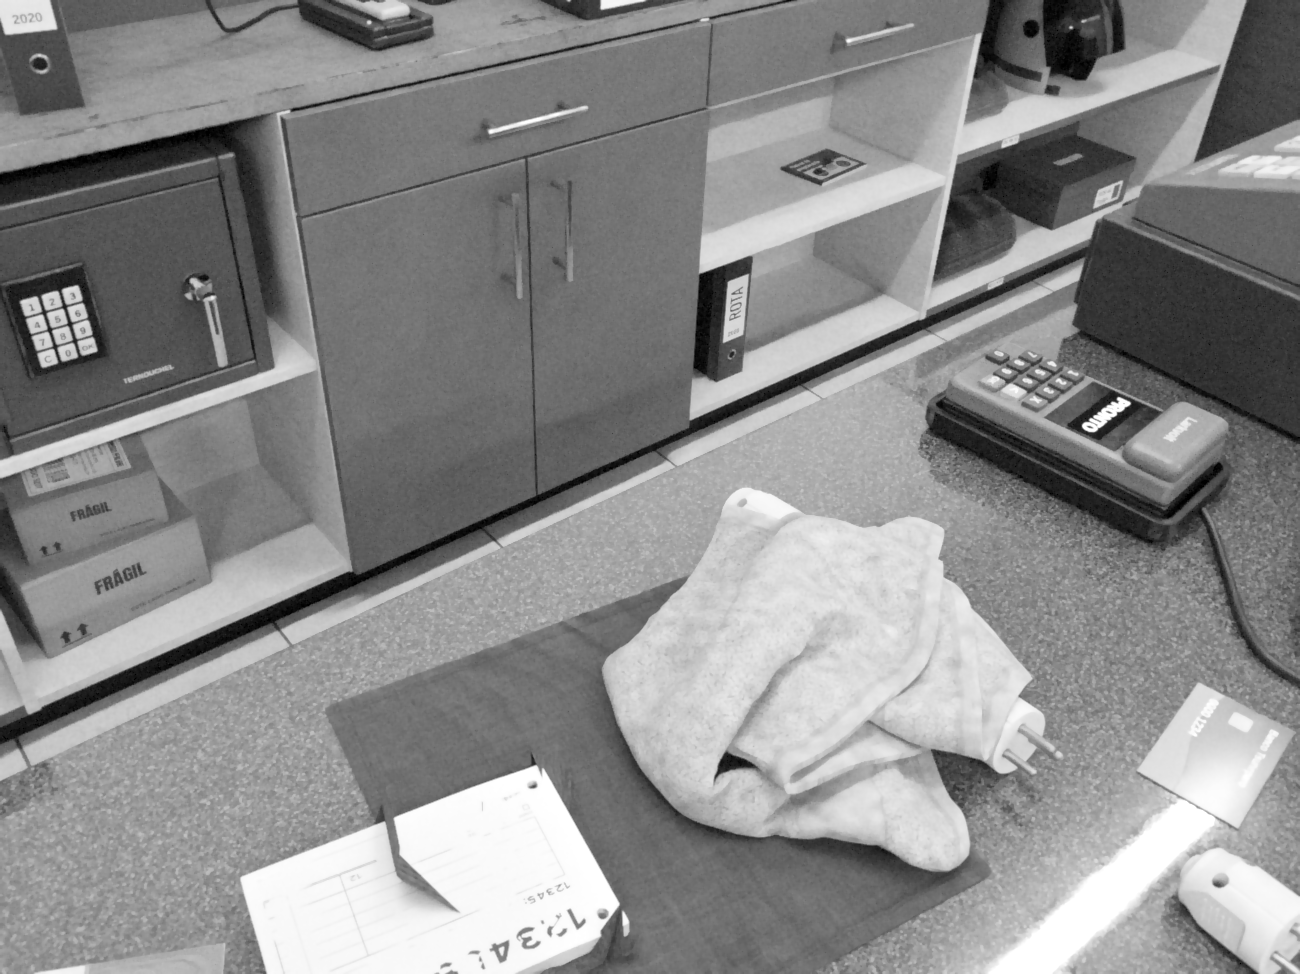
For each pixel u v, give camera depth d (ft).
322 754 2.046
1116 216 3.038
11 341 4.756
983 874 1.895
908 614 2.159
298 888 1.797
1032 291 9.791
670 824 1.951
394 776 2.010
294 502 6.842
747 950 1.779
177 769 2.012
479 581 2.400
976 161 10.251
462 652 2.245
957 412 2.807
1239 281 2.825
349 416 5.873
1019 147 10.561
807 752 1.877
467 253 5.830
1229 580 2.442
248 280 5.269
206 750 2.045
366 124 5.145
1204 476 2.631
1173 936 1.823
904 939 1.805
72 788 1.975
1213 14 9.694
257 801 1.966
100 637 5.960
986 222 9.196
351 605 6.656
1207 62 9.812
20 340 4.744
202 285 5.065
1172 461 2.472
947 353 3.150
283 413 6.382
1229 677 2.255
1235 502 2.682
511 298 6.151
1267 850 1.951
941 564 2.263
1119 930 1.828
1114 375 3.089
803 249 9.363
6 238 4.550
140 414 5.268
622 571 2.437
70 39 5.275
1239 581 2.471
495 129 5.410
